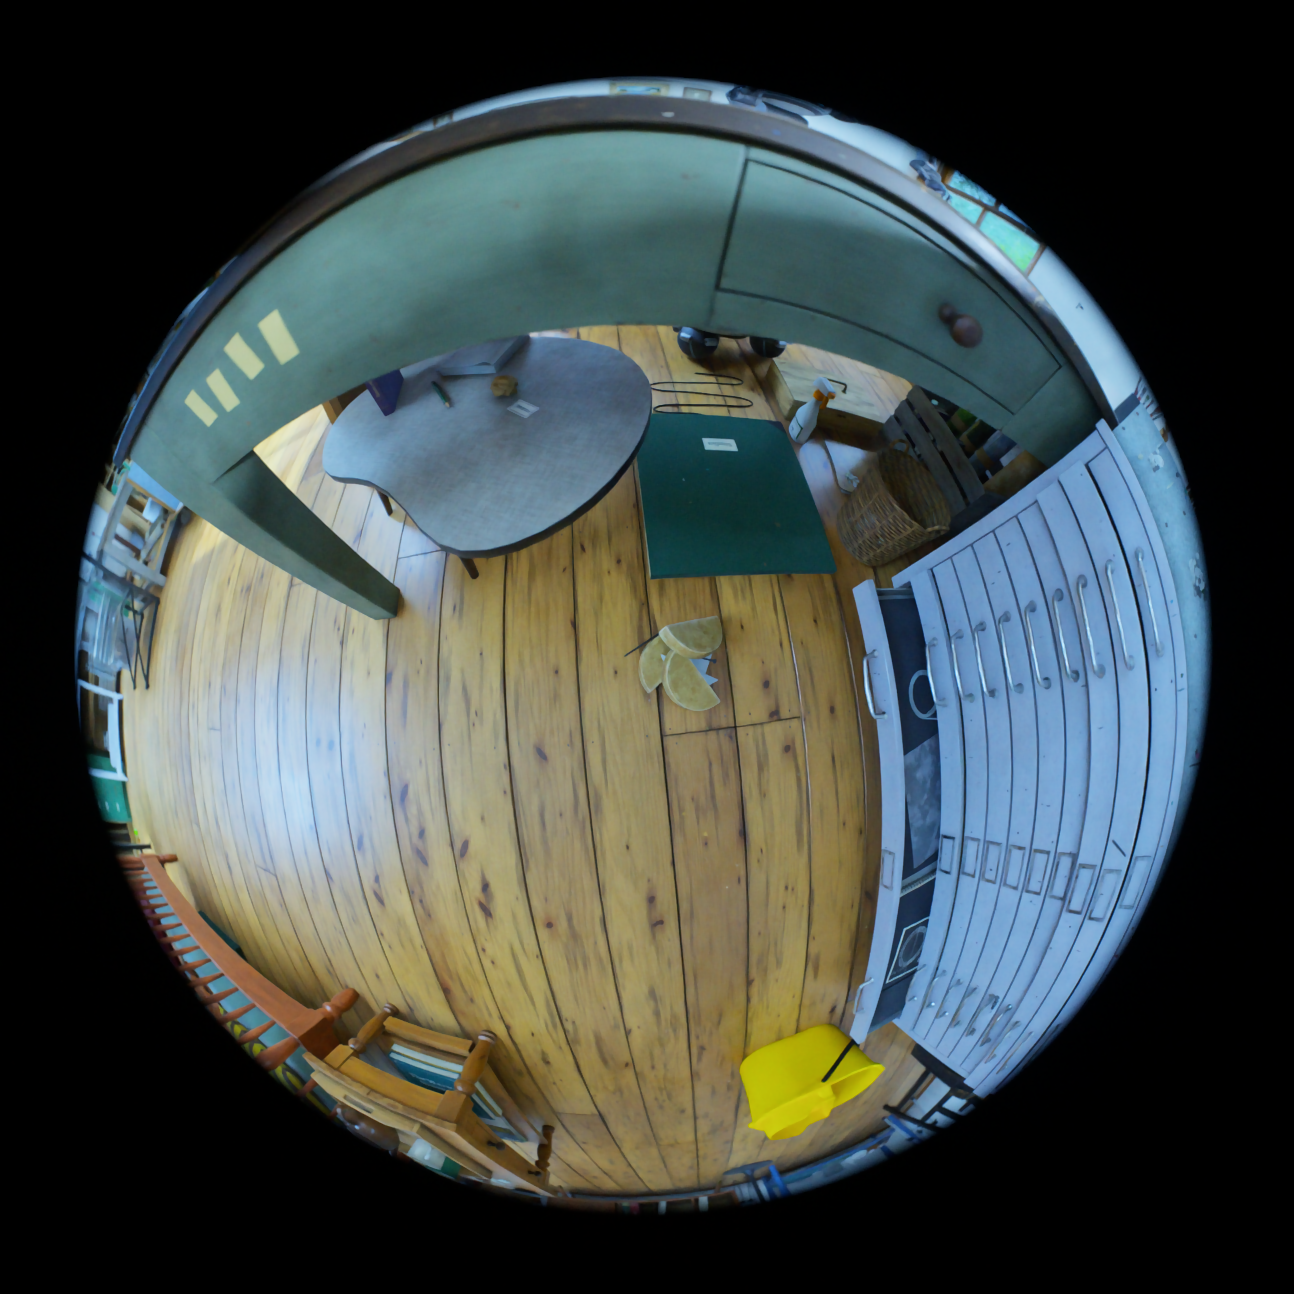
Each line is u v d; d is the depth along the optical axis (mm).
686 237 112
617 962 552
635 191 76
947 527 519
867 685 548
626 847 618
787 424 886
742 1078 401
